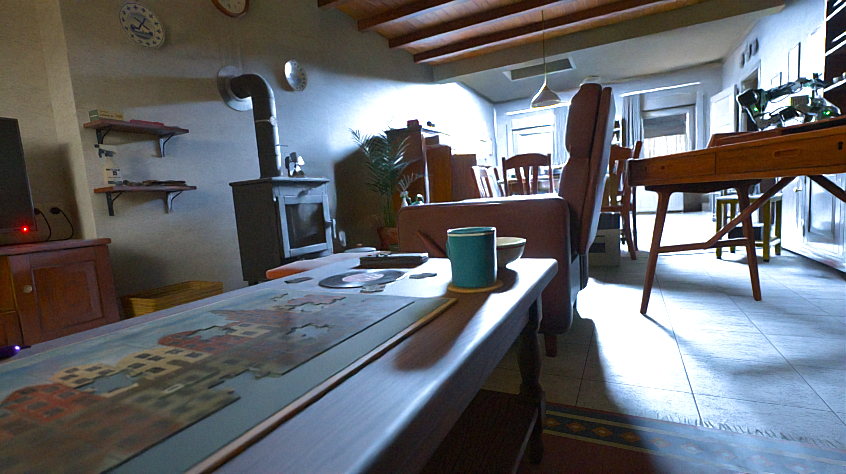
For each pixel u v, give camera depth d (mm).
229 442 258
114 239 2203
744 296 2068
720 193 5176
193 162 2611
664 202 1832
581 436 988
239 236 2717
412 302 572
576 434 997
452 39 5376
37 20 2109
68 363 420
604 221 3044
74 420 297
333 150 4223
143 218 2337
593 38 5357
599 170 1431
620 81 8121
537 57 5702
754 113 2774
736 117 6321
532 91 8538
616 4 4618
